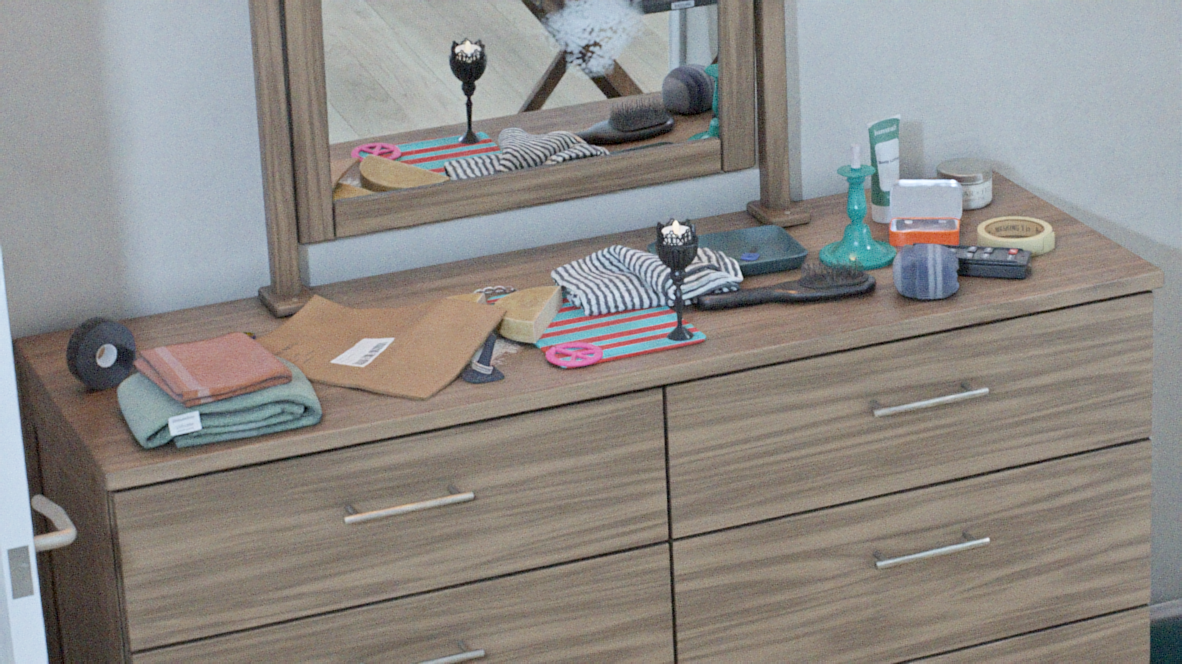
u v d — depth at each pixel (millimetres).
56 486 4260
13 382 3419
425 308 4294
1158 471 5186
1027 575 4524
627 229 4687
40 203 4324
